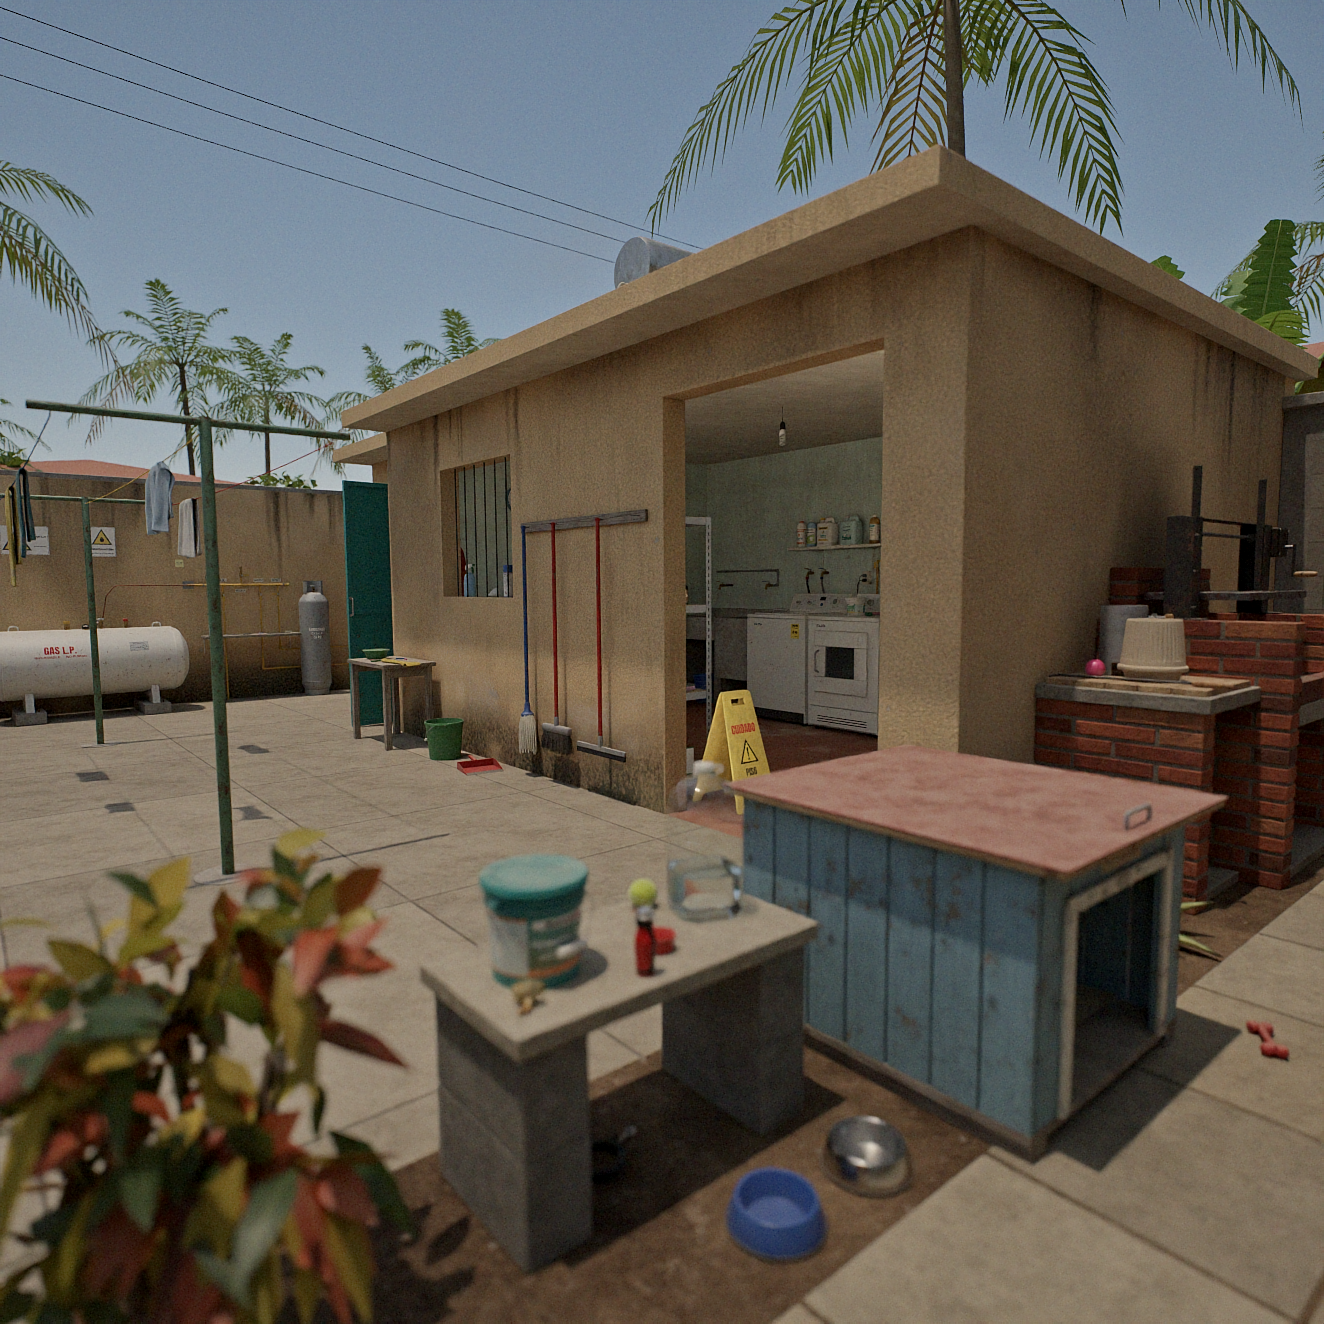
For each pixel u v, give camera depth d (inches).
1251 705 130.15
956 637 120.91
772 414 245.22
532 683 210.44
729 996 74.43
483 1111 61.44
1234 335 169.41
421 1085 80.26
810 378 202.24
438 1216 63.59
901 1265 58.53
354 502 278.20
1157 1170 67.74
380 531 285.19
